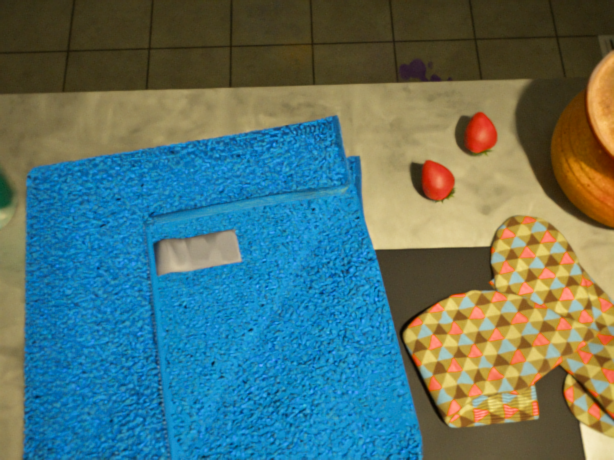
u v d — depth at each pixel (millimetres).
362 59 1573
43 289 375
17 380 412
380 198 454
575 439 392
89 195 396
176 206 389
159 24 1617
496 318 414
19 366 415
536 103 480
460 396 387
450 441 393
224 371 332
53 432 341
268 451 328
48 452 337
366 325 348
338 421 331
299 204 366
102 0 1646
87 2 1644
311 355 345
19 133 476
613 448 393
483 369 400
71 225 390
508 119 475
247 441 333
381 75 1556
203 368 333
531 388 401
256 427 335
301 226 360
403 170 461
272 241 358
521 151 466
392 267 433
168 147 404
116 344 358
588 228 444
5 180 430
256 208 369
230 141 401
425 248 437
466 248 437
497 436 393
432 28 1603
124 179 398
